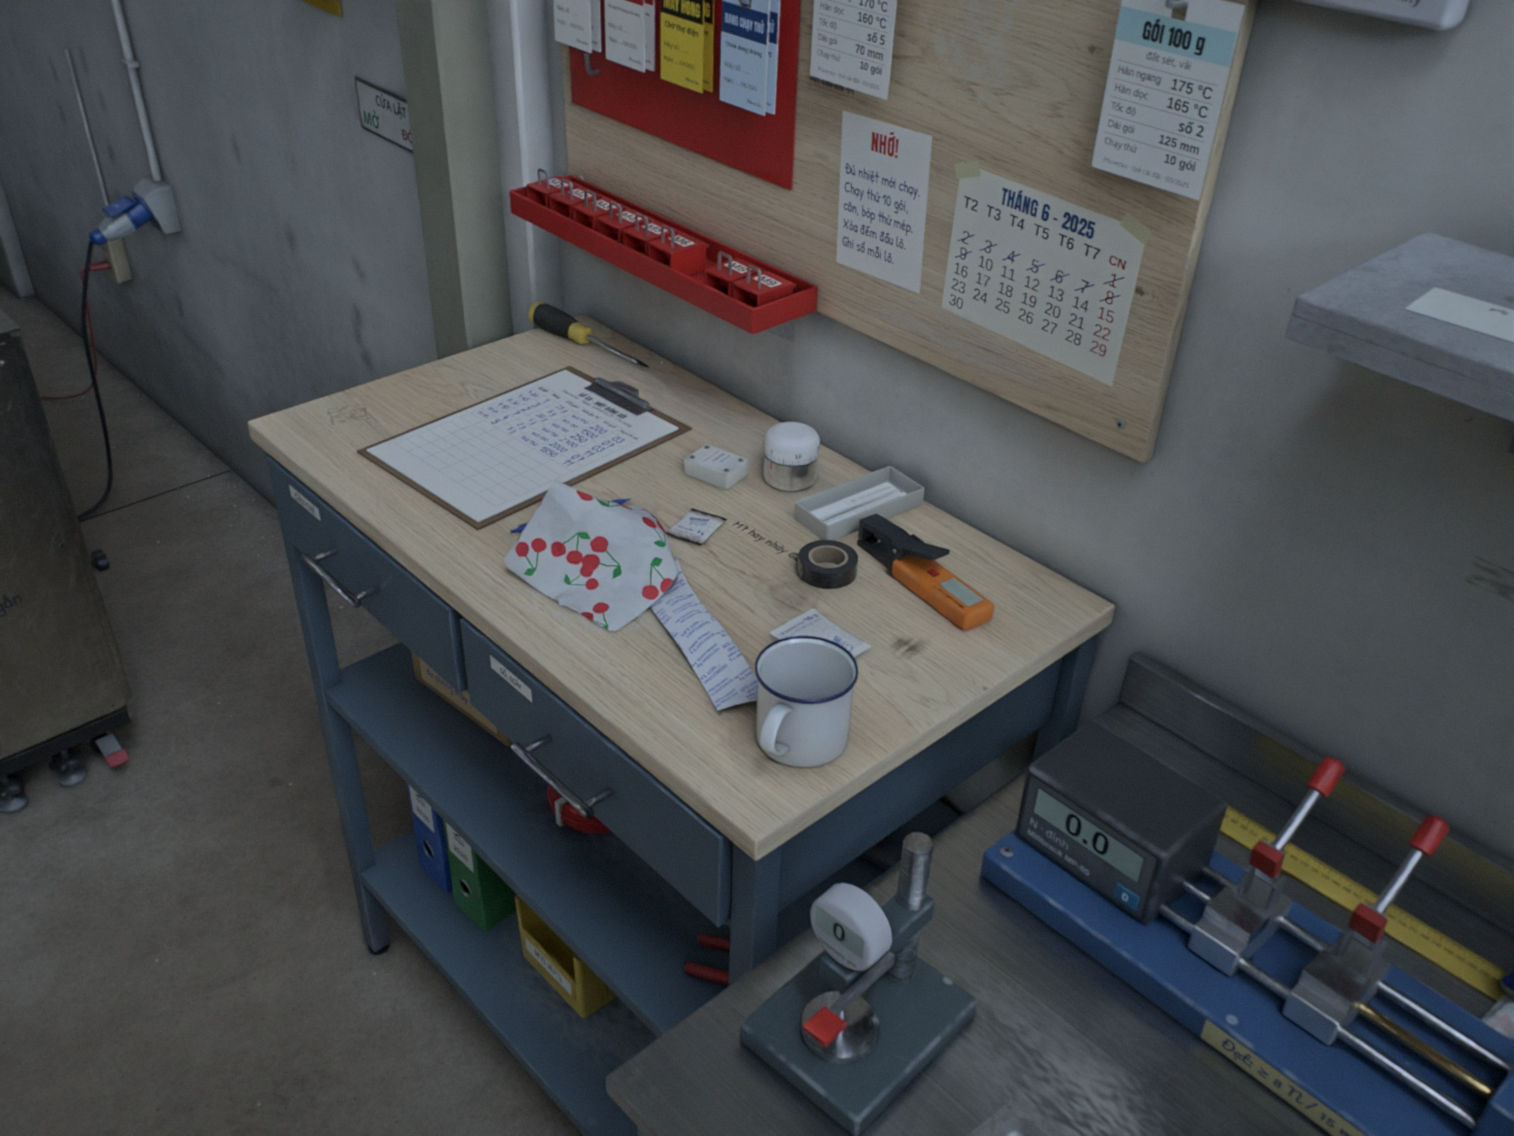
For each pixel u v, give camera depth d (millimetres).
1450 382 845
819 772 1161
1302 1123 1016
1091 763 1160
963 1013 1060
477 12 1725
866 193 1400
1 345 2010
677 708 1223
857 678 1143
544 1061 1789
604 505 1355
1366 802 1227
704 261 1587
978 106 1255
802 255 1507
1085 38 1148
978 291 1337
